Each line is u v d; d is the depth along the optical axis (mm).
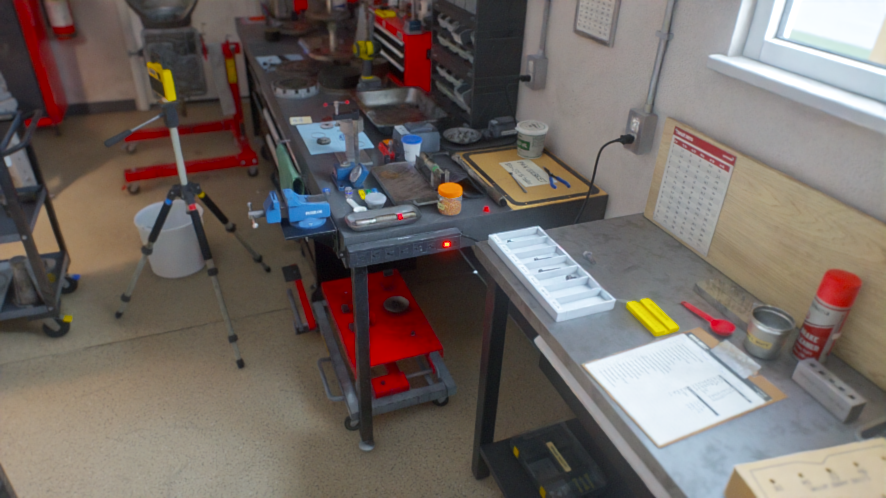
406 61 2709
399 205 1806
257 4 4946
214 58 3838
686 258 1596
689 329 1343
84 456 2087
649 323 1334
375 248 1687
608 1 1802
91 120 4783
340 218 1772
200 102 5159
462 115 2472
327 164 2093
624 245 1643
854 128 1190
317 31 3797
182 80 3783
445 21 2529
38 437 2149
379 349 2200
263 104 3662
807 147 1290
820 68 1276
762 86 1327
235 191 3819
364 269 1760
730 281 1510
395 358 2162
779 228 1361
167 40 3615
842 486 923
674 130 1613
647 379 1199
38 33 4223
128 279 2979
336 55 2943
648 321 1340
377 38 3092
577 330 1328
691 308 1397
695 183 1574
